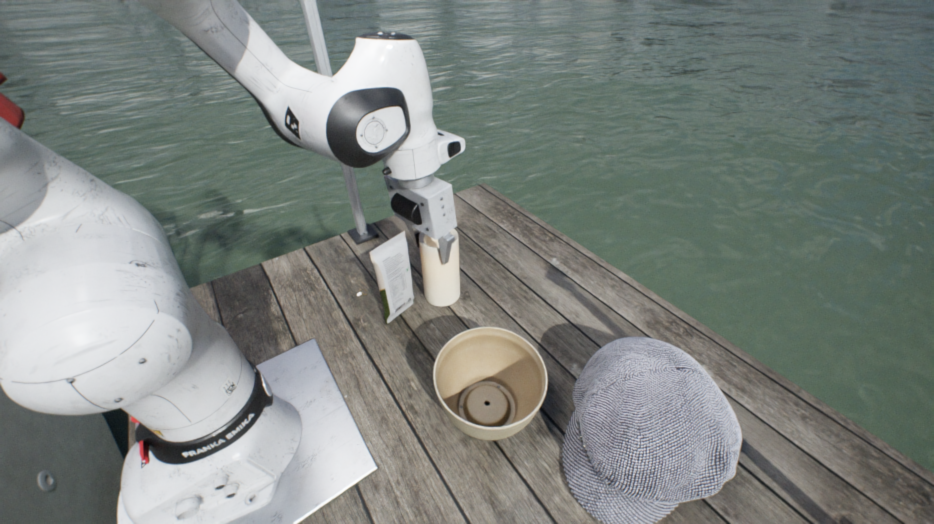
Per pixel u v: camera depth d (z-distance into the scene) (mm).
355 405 584
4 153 228
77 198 287
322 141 407
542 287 791
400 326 708
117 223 302
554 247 898
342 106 387
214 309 740
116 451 1126
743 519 468
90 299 232
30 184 259
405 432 552
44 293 229
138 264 271
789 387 610
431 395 598
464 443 540
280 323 713
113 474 1067
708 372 631
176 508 420
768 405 586
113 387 240
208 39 359
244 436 439
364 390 604
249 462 441
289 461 509
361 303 754
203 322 330
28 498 779
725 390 606
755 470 512
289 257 866
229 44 375
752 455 527
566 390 605
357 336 689
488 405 585
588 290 784
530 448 534
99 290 239
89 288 237
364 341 680
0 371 214
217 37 364
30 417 876
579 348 669
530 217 999
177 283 293
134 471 427
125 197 335
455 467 514
